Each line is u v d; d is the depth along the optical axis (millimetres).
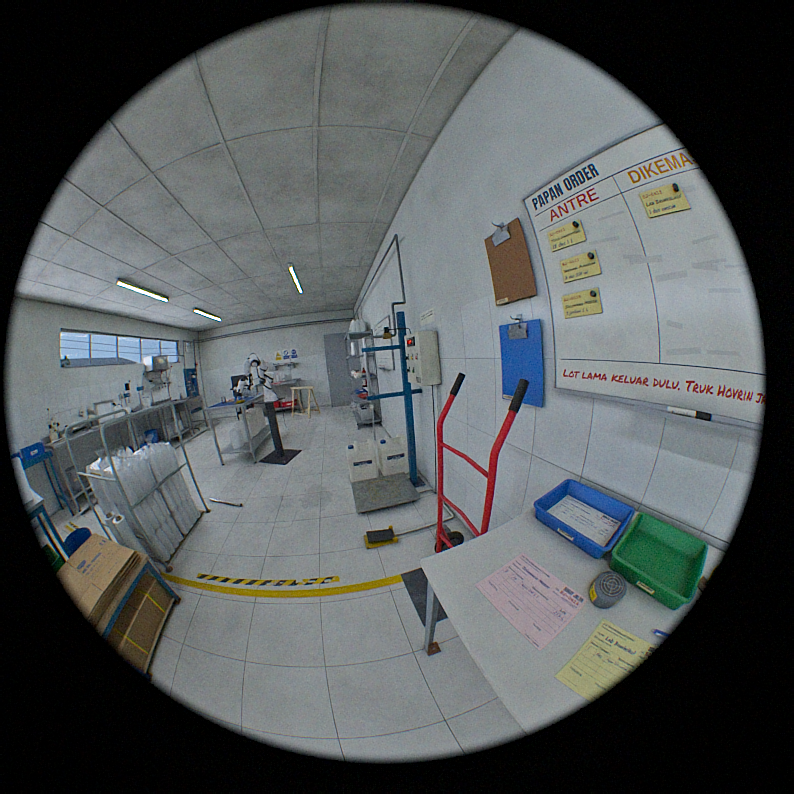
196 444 3181
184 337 4280
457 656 391
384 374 3226
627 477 329
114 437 1710
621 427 371
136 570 302
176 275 1839
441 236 1166
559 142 261
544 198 442
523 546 359
